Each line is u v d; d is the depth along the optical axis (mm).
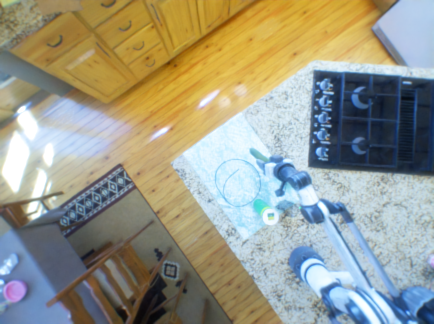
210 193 759
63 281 957
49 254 979
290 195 758
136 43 1225
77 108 1692
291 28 1712
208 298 1636
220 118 1689
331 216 757
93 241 1651
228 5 1474
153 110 1691
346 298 412
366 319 337
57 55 982
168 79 1699
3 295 898
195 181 761
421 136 758
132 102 1693
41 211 1665
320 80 764
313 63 774
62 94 1651
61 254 1031
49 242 1017
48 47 923
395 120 715
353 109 761
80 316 662
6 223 1163
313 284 597
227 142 764
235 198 758
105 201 1661
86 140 1683
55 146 1681
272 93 771
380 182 760
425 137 758
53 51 953
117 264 1044
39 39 870
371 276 750
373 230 755
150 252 1647
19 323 894
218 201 757
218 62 1703
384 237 754
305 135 766
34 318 895
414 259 752
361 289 373
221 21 1563
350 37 1709
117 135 1685
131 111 1691
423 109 761
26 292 898
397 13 1448
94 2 879
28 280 900
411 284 749
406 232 755
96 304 1027
